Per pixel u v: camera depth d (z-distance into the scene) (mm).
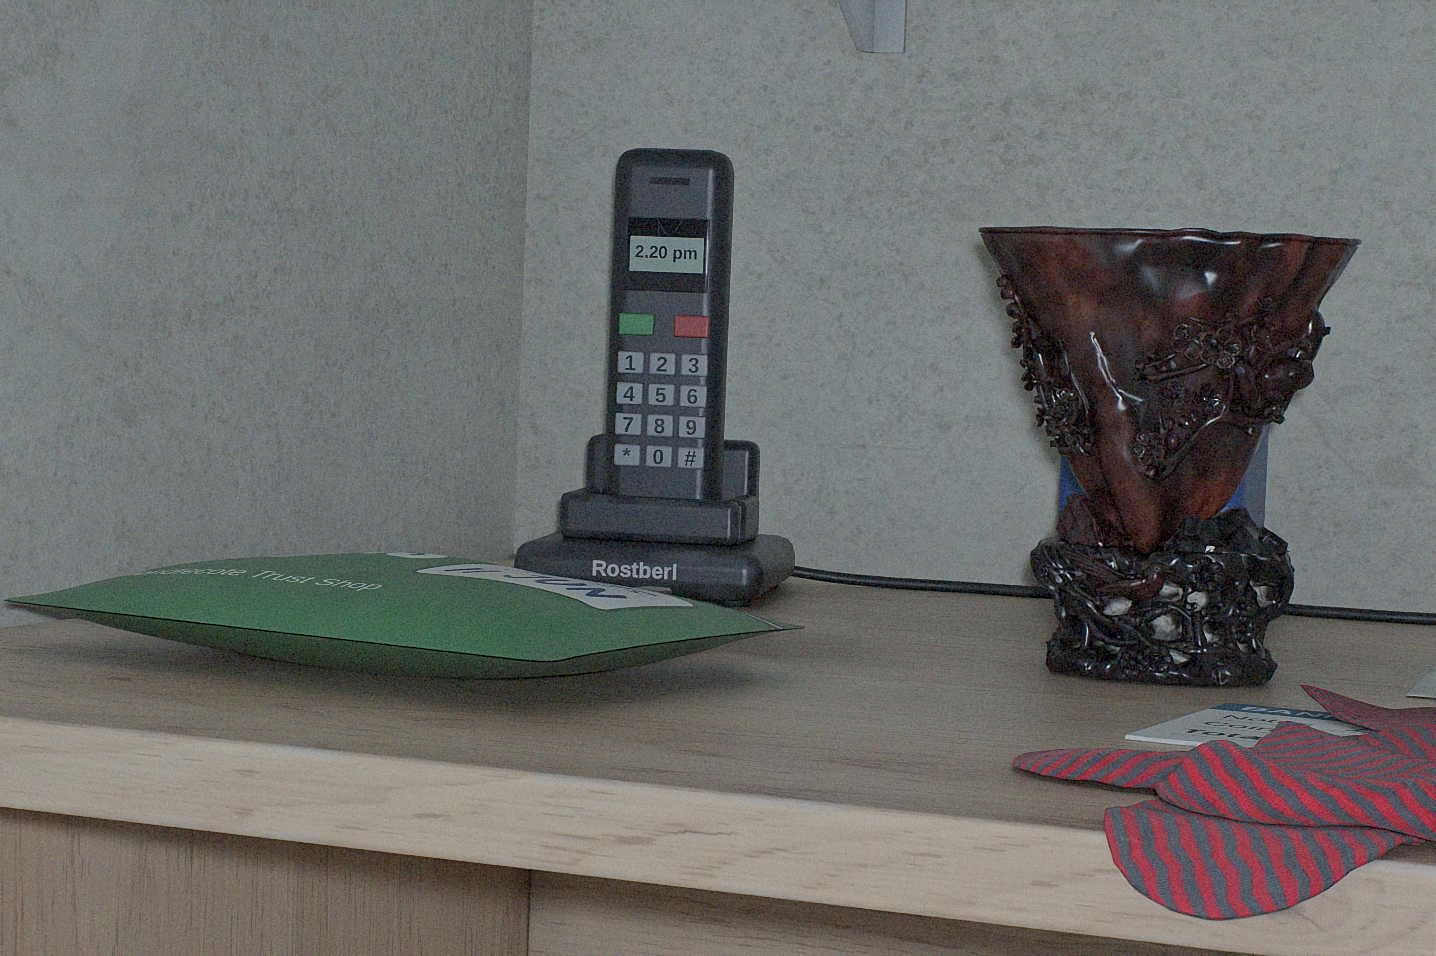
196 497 1206
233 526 1232
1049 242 1022
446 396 1390
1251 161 1321
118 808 839
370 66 1310
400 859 1284
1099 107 1345
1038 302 1037
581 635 924
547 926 1394
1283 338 1026
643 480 1280
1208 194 1328
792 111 1399
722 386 1281
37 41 1094
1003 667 1065
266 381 1248
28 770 850
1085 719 937
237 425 1230
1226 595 1030
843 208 1392
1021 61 1358
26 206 1093
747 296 1411
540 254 1450
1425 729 877
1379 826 726
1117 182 1343
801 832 764
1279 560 1031
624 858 782
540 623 923
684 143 1420
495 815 796
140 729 839
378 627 927
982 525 1372
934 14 1372
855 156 1389
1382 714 945
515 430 1455
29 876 1044
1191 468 1029
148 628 977
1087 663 1038
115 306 1147
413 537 1369
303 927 1214
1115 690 1012
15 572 1100
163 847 1119
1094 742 888
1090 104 1347
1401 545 1302
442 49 1368
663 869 778
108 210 1140
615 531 1262
